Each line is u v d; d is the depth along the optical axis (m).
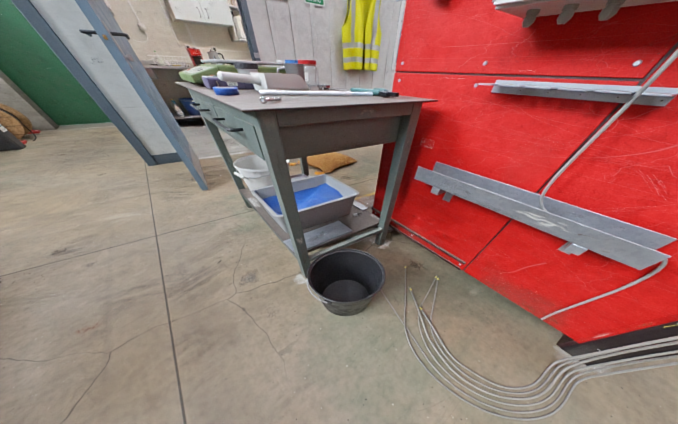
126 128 1.761
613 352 0.639
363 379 0.672
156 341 0.746
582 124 0.466
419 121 0.762
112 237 1.182
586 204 0.525
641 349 0.546
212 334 0.771
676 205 0.422
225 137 2.905
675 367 0.728
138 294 0.895
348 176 1.964
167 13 2.775
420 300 0.913
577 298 0.645
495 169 0.646
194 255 1.089
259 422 0.584
